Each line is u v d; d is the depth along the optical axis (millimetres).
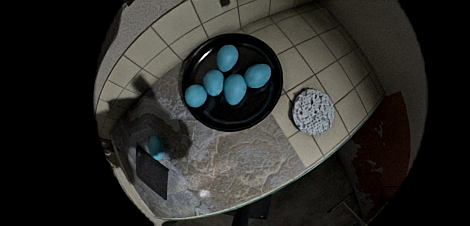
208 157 392
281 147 404
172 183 364
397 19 210
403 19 172
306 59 461
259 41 426
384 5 232
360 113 430
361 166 867
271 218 1086
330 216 1069
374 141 635
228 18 399
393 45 303
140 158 357
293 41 472
